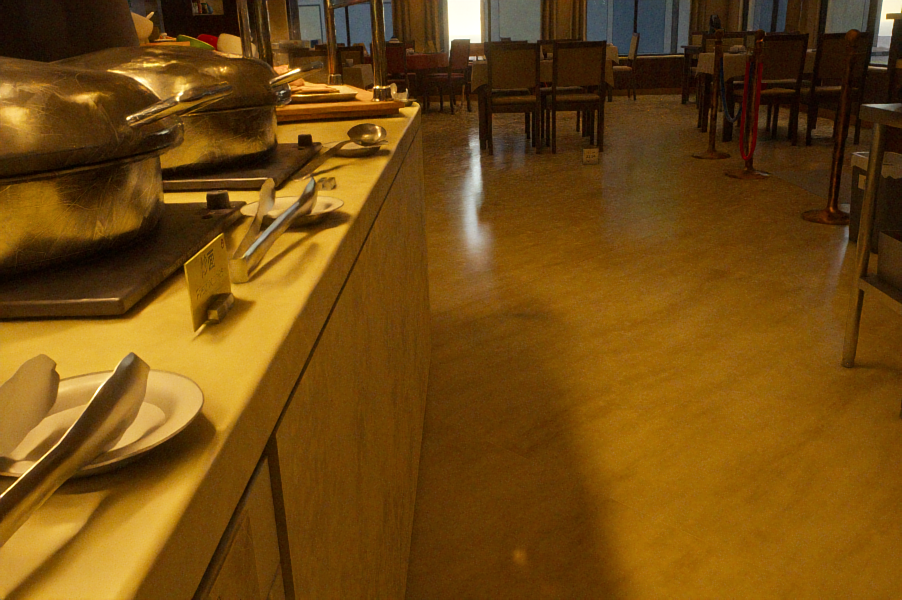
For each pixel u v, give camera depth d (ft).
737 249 12.352
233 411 1.466
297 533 1.891
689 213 14.781
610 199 16.195
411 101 7.221
